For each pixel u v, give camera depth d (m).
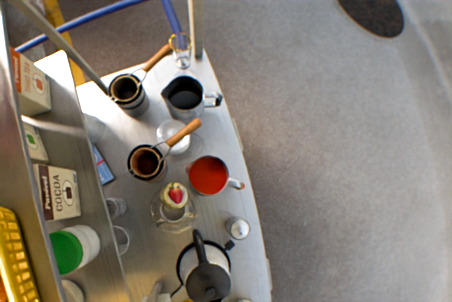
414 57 0.973
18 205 0.356
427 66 0.935
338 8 1.145
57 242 0.516
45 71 0.628
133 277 0.952
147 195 0.911
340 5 1.133
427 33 0.862
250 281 0.829
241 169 0.809
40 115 0.643
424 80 0.974
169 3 0.739
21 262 0.338
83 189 0.625
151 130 0.886
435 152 1.025
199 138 0.840
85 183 0.623
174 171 0.877
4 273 0.289
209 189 0.744
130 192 0.928
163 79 0.853
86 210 0.628
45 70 0.628
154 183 0.900
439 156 1.013
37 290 0.360
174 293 0.901
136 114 0.866
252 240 0.818
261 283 0.817
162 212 0.866
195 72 0.817
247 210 0.815
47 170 0.497
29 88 0.536
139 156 0.803
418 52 0.946
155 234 0.915
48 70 0.626
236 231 0.730
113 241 0.615
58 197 0.530
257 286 0.822
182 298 0.905
